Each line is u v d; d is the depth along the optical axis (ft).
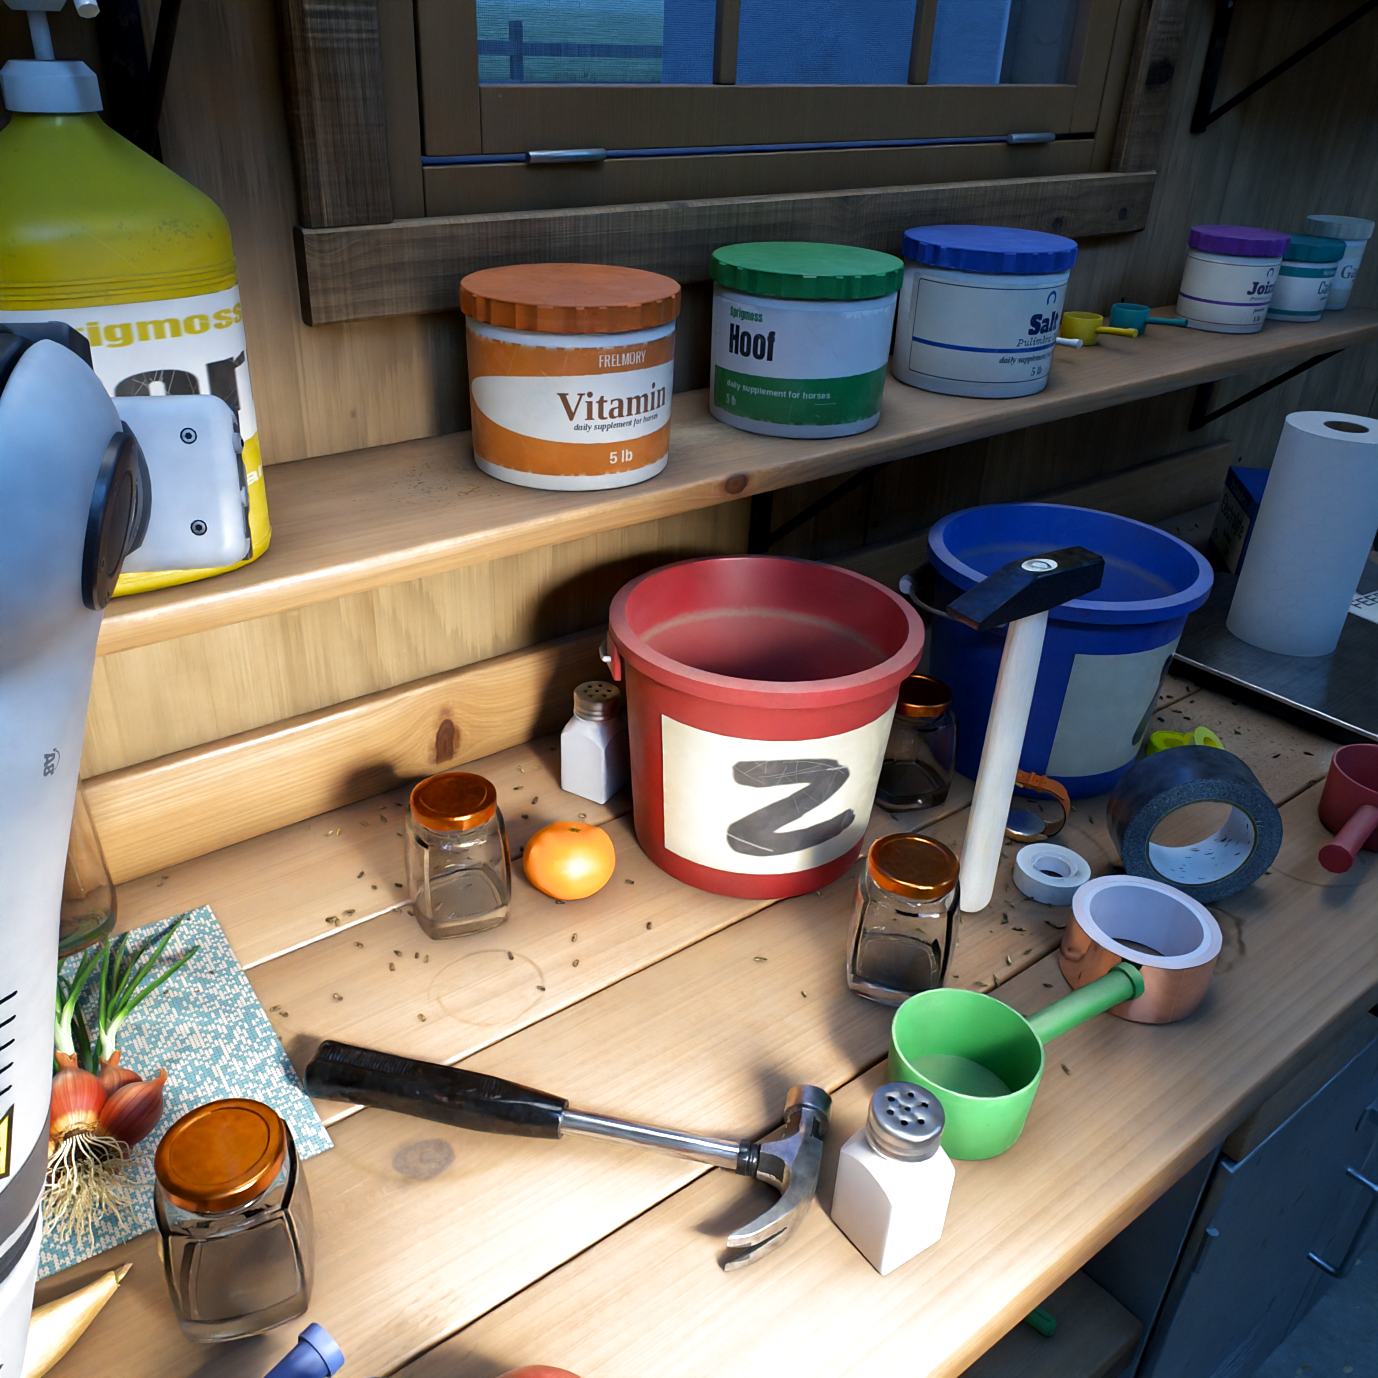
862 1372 1.978
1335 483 3.836
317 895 3.001
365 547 2.438
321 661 3.177
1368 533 3.924
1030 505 3.737
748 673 3.444
